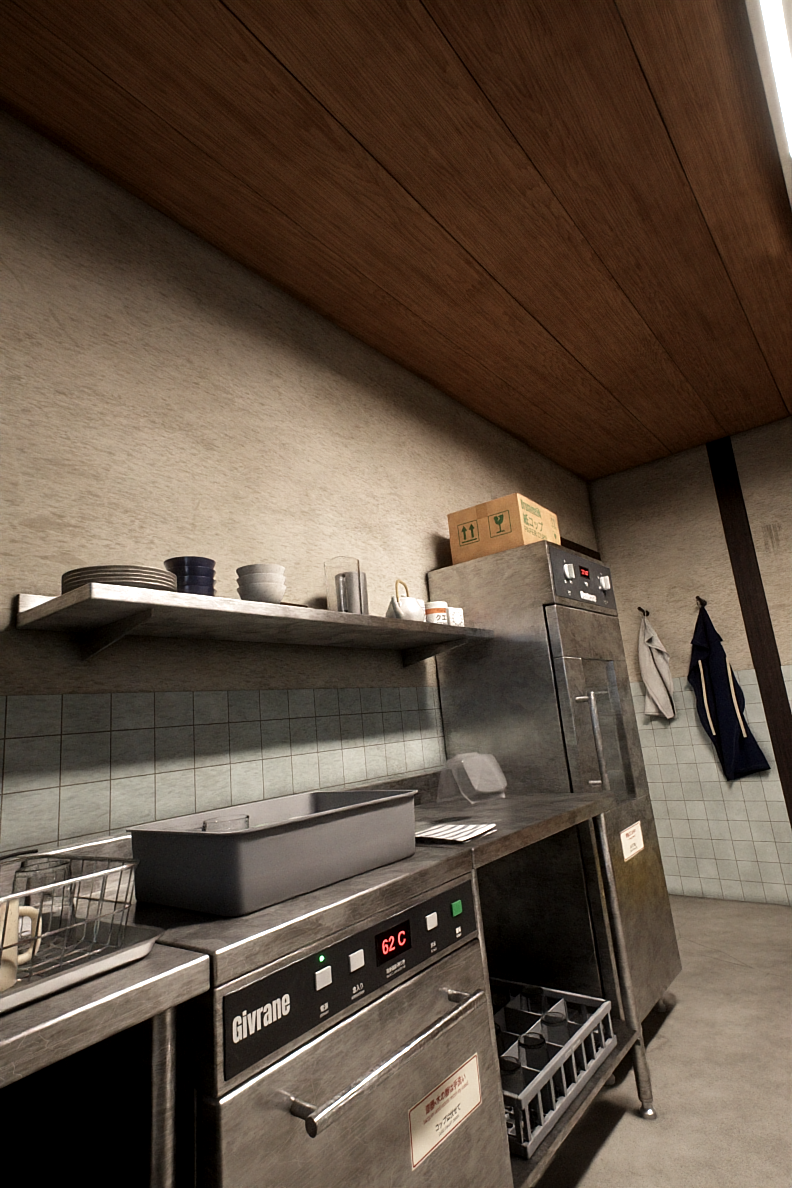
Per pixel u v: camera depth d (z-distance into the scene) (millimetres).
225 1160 744
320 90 1472
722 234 2048
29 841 1186
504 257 2041
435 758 2214
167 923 934
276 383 1976
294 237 1878
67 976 710
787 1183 1436
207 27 1328
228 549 1691
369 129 1573
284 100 1484
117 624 1250
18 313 1383
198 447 1684
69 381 1439
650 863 2230
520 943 2013
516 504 2264
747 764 3351
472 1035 1131
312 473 2020
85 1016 659
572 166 1734
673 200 1887
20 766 1199
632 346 2616
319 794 1444
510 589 2168
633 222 1953
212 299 1837
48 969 765
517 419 3147
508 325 2388
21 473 1314
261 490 1830
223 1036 772
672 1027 2120
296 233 1865
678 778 3583
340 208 1790
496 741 2140
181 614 1256
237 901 924
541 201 1839
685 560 3685
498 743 2134
